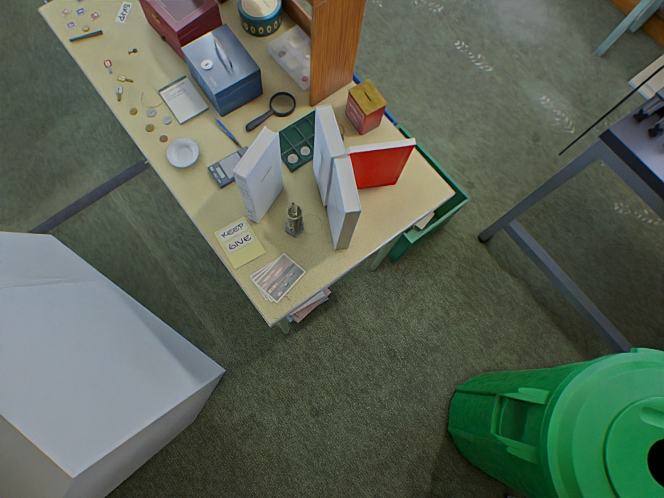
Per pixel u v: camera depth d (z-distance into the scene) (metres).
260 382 1.603
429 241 1.716
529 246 1.469
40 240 1.506
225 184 0.956
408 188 0.958
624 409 0.840
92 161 1.836
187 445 1.556
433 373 1.596
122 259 1.729
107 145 1.852
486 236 1.652
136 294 1.693
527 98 1.858
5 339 0.958
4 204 1.798
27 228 1.770
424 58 1.918
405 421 1.558
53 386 0.918
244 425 1.568
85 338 1.145
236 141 0.984
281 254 0.928
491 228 1.592
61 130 1.875
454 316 1.644
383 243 0.930
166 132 1.005
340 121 1.001
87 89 1.921
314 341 1.634
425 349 1.617
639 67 1.881
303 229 0.941
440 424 1.553
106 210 1.781
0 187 1.817
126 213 1.776
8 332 0.985
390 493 1.503
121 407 0.988
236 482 1.523
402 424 1.556
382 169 0.877
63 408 0.880
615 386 0.857
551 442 0.860
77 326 1.172
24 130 1.879
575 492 0.823
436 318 1.643
